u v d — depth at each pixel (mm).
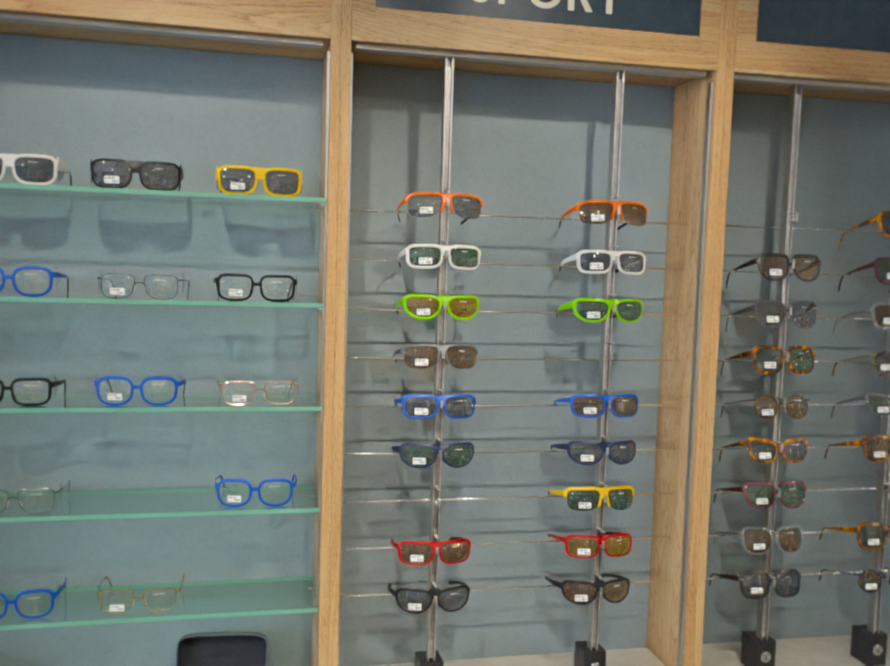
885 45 1800
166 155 1697
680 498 1853
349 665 1861
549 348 1894
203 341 1741
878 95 1932
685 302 1842
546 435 1910
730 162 1945
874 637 1946
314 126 1751
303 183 1756
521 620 1934
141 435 1732
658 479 1952
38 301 1511
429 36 1606
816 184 1994
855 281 2036
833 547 2084
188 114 1699
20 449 1688
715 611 2033
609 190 1747
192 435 1753
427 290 1827
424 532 1871
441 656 1902
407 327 1825
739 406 2001
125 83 1671
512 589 1924
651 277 1929
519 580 1925
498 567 1912
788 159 1820
